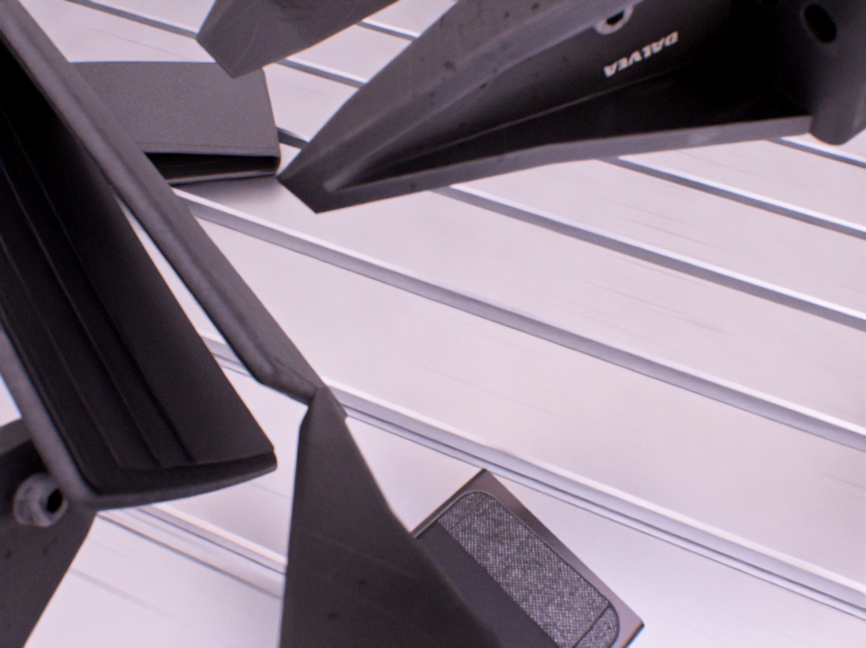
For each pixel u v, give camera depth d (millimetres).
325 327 240
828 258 289
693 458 219
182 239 73
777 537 203
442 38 84
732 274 278
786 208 312
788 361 249
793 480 217
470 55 81
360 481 68
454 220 284
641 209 299
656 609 186
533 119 104
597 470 213
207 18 113
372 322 244
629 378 238
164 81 299
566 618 173
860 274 284
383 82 88
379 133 90
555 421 223
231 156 292
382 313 247
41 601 81
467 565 179
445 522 188
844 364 251
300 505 63
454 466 209
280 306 245
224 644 171
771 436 227
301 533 58
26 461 76
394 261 265
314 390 96
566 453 216
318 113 325
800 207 310
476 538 185
